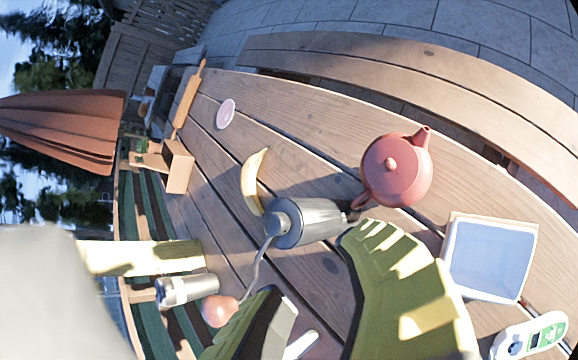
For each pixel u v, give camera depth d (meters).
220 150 0.592
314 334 0.285
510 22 0.283
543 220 0.077
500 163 0.296
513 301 0.072
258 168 0.457
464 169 0.173
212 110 0.672
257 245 0.450
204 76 0.792
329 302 0.290
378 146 0.192
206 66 2.217
